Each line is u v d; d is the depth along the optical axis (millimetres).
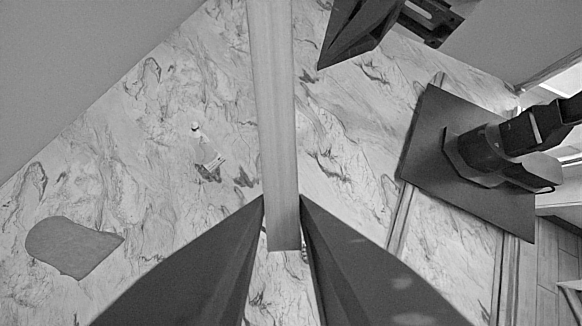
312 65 649
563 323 1216
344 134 573
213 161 485
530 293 1255
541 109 406
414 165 521
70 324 368
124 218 437
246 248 65
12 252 395
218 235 60
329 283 70
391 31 750
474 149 500
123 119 515
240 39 653
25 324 361
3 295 371
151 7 540
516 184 525
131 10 501
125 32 512
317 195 502
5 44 349
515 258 473
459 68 721
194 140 372
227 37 650
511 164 469
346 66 664
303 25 708
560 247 1384
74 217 427
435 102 604
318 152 544
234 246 56
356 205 505
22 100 401
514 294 444
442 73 667
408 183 510
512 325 422
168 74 576
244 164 509
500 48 653
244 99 576
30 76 395
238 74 604
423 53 728
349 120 591
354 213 497
